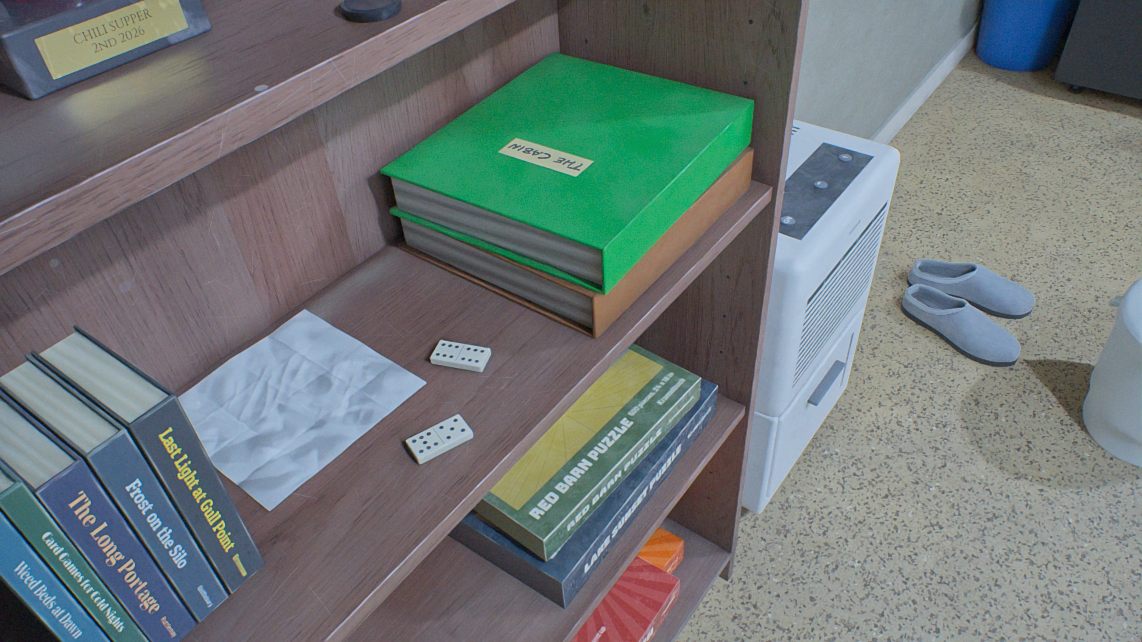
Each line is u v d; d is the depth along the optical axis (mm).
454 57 858
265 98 365
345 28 410
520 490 943
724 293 1061
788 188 1262
